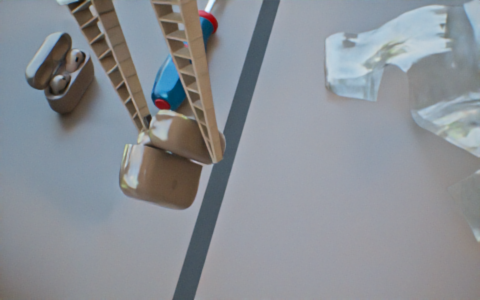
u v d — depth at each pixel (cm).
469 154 74.1
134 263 71.1
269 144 76.3
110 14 51.6
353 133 76.2
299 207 72.7
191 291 69.3
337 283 68.7
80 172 76.3
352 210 72.1
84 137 78.3
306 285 68.8
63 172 76.5
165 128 48.7
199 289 69.4
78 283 70.5
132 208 73.9
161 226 72.7
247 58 81.7
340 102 78.1
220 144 51.9
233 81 80.4
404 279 68.4
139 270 70.7
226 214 72.9
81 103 80.4
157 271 70.5
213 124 49.8
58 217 74.0
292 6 84.8
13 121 79.9
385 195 72.6
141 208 73.8
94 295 69.8
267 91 79.5
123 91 53.4
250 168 75.1
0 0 88.3
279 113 78.0
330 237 70.9
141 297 69.4
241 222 72.3
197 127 50.0
